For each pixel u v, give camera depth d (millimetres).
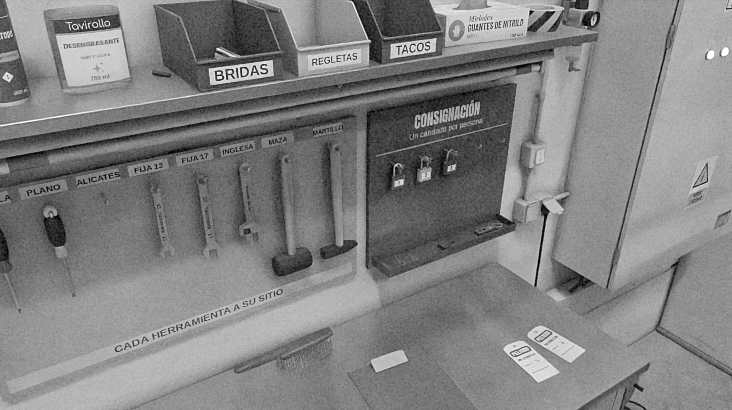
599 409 1533
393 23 1286
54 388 1248
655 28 1607
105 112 853
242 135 1256
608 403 1551
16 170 877
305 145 1335
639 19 1640
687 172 1926
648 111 1687
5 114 825
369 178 1486
